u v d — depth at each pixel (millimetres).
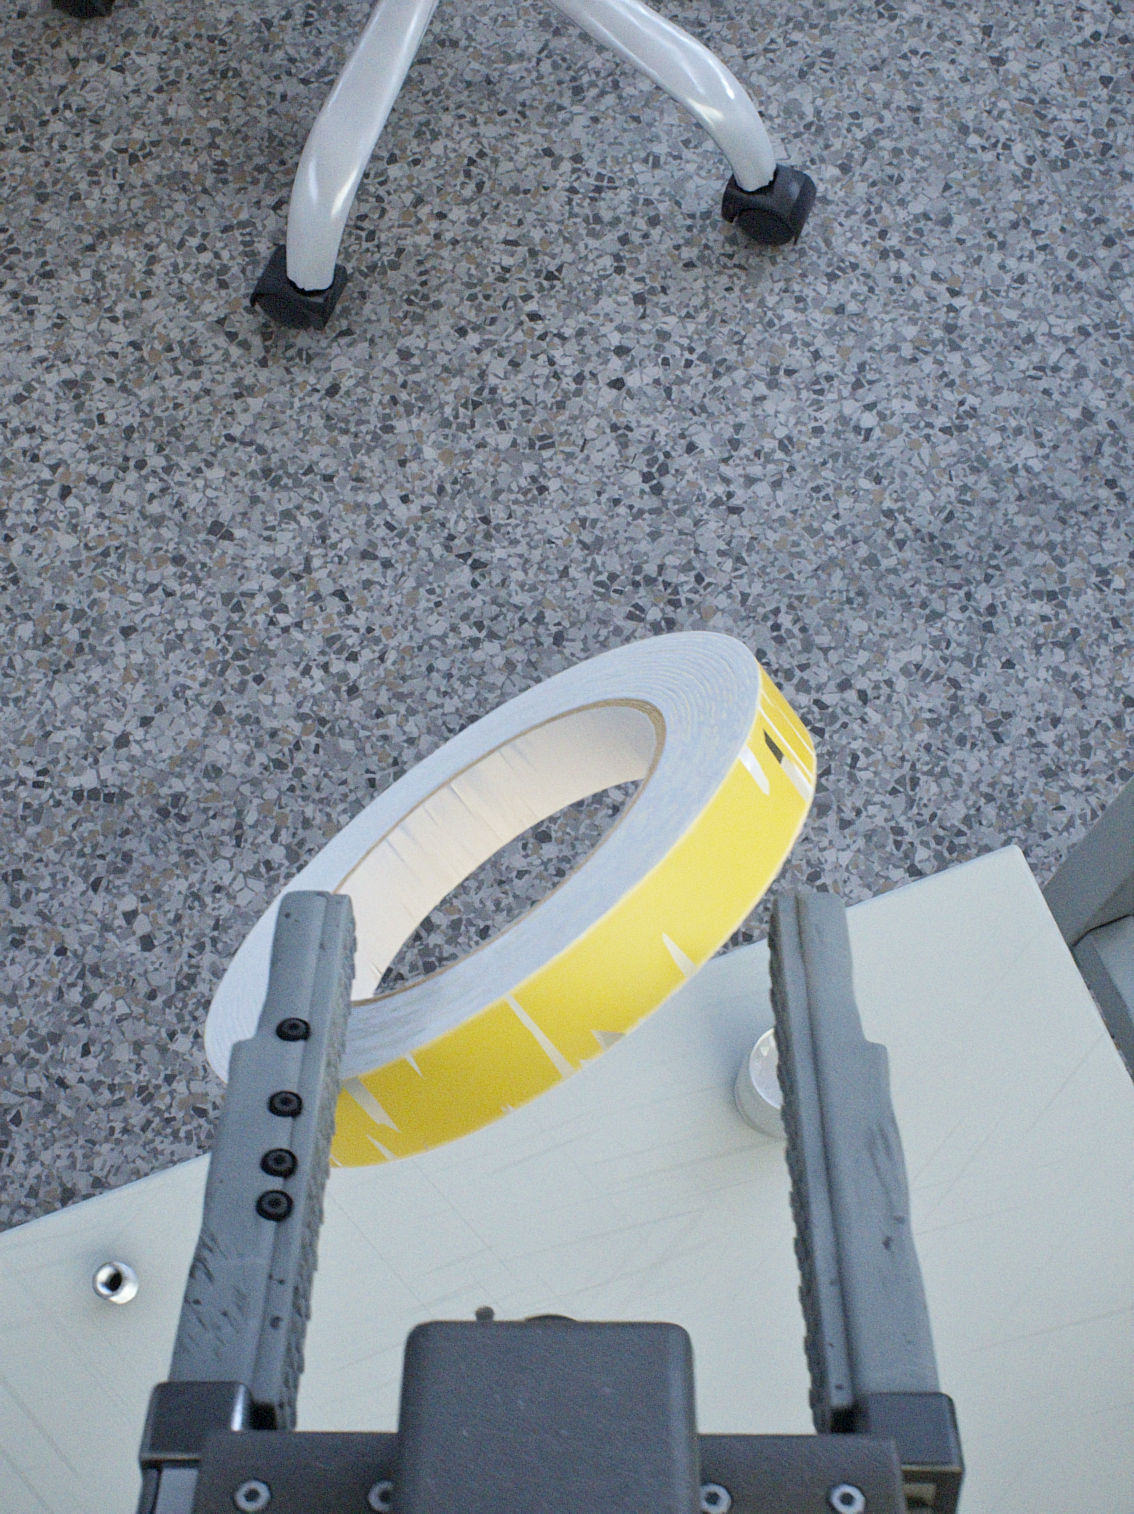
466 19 1727
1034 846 1484
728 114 1555
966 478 1582
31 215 1666
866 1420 252
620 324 1629
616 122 1692
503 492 1581
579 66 1710
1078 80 1703
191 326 1631
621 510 1575
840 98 1698
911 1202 665
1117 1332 652
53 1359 651
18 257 1653
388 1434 240
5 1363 650
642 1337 225
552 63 1711
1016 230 1655
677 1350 224
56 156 1684
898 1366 259
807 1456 238
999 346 1620
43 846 1489
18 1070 1435
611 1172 669
